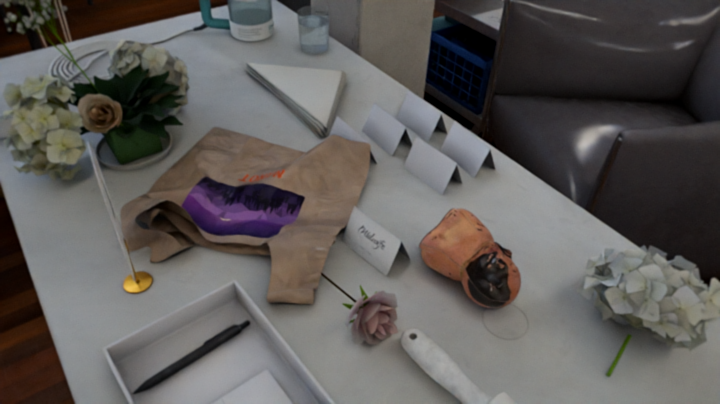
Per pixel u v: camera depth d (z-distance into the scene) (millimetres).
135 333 590
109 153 877
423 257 694
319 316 656
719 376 607
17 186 817
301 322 649
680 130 1009
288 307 665
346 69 1113
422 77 1585
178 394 570
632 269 584
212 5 3189
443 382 563
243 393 567
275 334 595
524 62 1556
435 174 834
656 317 545
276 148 897
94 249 726
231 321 641
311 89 1005
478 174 869
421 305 673
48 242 733
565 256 740
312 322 649
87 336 625
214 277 697
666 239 1176
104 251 724
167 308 658
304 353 618
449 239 666
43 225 757
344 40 1435
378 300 627
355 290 687
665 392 591
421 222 783
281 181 802
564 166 1348
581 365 615
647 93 1557
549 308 674
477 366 611
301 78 1034
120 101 856
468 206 811
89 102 722
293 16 1302
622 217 1119
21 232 746
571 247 753
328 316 657
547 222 790
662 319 549
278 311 660
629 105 1522
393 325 614
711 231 1174
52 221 763
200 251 729
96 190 815
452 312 666
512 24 1514
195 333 627
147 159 868
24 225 756
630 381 600
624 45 1486
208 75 1081
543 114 1512
